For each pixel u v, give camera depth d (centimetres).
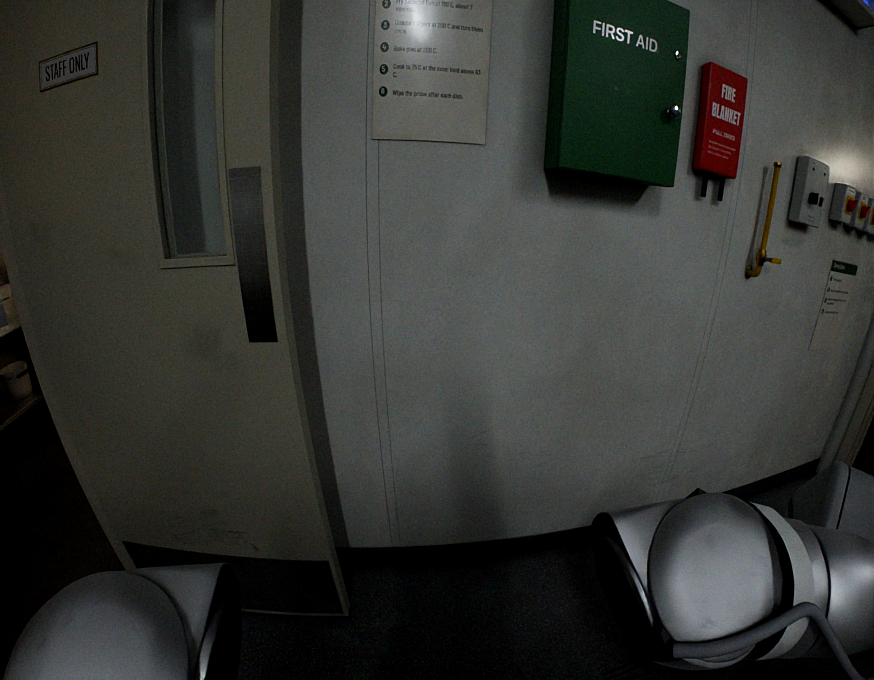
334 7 66.6
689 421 129.4
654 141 78.6
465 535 126.6
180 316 63.0
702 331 115.7
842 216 105.5
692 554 13.0
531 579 125.5
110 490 71.5
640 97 74.4
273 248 63.7
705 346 118.3
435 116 79.4
